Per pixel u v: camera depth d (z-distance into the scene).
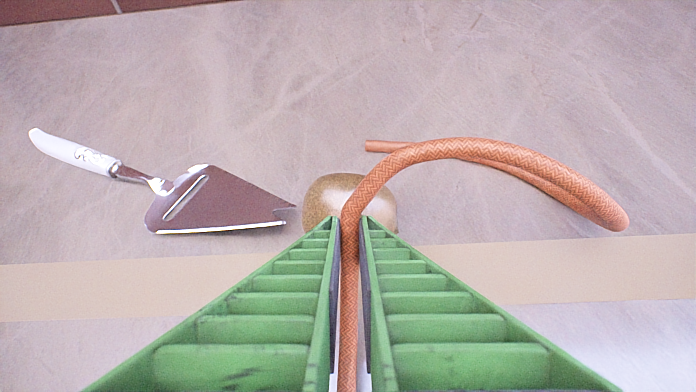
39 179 0.273
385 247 0.128
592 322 0.172
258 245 0.217
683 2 0.353
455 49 0.336
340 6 0.417
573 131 0.255
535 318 0.176
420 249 0.205
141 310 0.197
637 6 0.356
